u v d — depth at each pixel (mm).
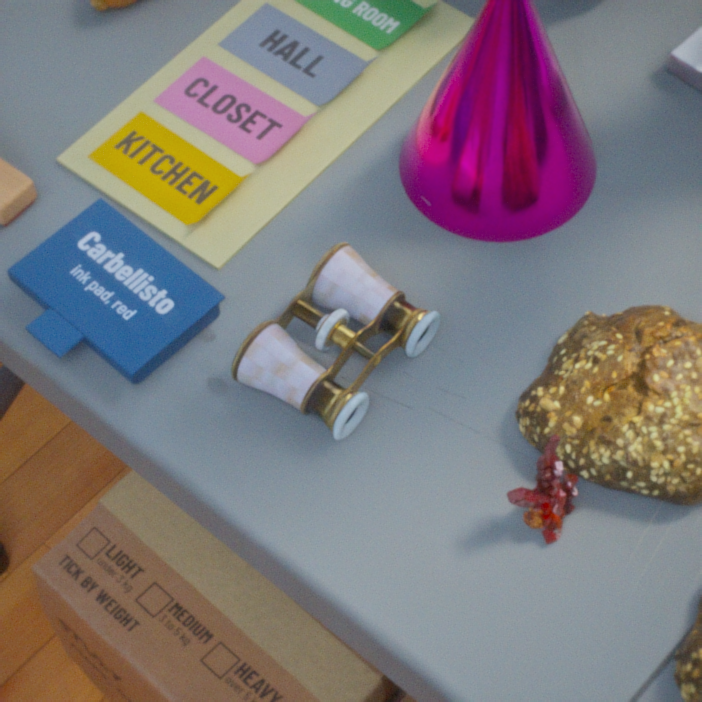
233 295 928
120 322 899
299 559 839
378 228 950
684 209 951
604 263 932
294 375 863
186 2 1051
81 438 1767
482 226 937
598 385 848
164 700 1407
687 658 787
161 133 989
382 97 1000
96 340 893
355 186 967
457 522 847
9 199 945
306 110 996
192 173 972
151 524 1483
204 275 936
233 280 933
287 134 983
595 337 871
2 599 1669
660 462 829
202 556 1464
